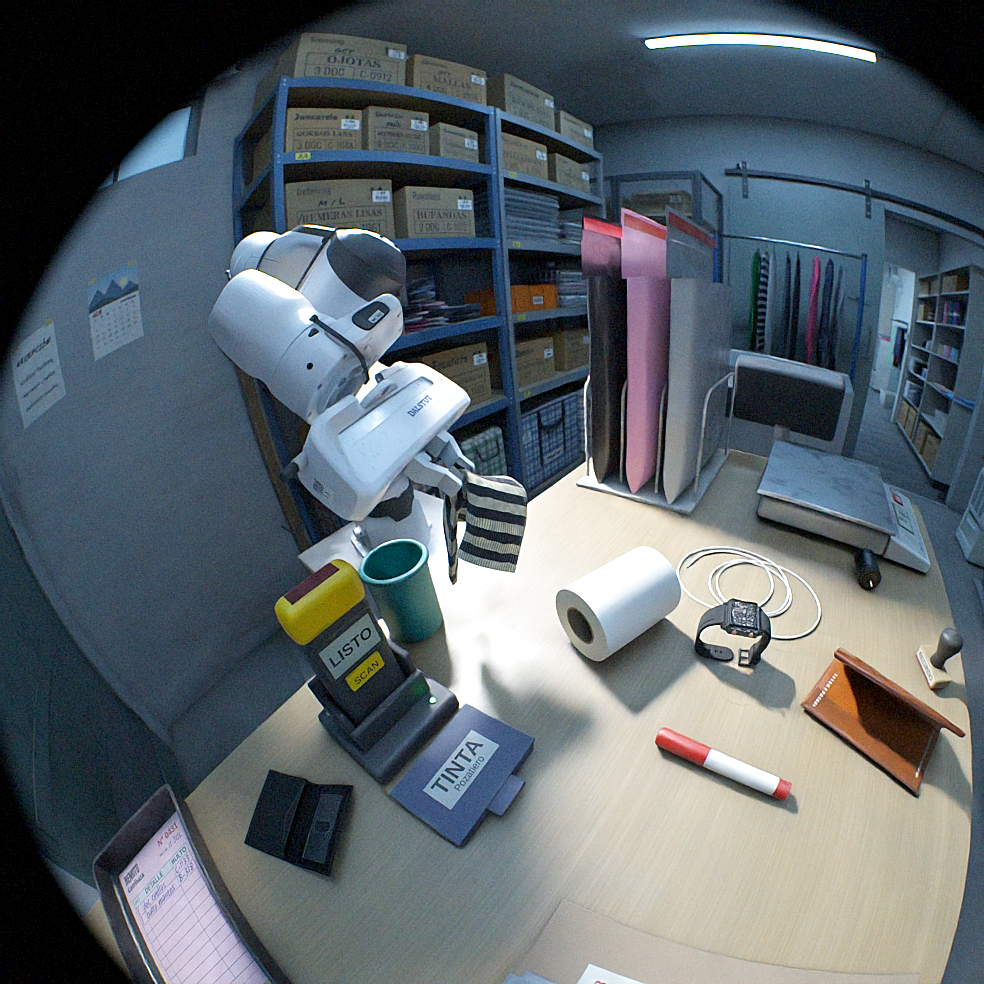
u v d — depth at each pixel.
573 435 2.469
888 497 0.590
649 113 1.626
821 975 0.141
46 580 0.481
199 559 1.131
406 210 1.000
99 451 0.640
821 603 0.452
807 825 0.248
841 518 0.525
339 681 0.272
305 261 0.345
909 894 0.169
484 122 0.967
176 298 0.693
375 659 0.297
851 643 0.396
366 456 0.262
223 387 1.022
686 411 0.538
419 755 0.323
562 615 0.415
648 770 0.309
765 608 0.453
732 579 0.498
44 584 0.460
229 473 1.165
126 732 0.657
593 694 0.375
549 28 0.622
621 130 1.872
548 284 1.948
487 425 1.897
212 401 1.003
